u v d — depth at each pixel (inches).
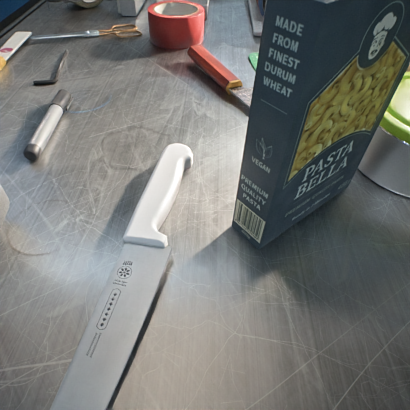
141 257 10.38
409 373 8.59
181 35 22.01
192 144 15.22
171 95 18.29
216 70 18.83
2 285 10.06
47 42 22.98
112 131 15.79
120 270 10.04
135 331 8.81
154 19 21.77
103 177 13.53
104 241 11.29
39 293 9.91
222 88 18.87
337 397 8.17
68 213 12.13
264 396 8.15
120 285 9.70
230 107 17.55
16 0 109.47
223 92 18.66
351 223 12.12
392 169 12.69
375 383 8.41
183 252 11.06
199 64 20.08
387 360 8.81
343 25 6.40
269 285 10.27
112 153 14.62
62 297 9.84
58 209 12.26
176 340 9.04
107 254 10.93
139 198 12.75
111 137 15.45
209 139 15.52
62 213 12.13
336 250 11.26
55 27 24.98
